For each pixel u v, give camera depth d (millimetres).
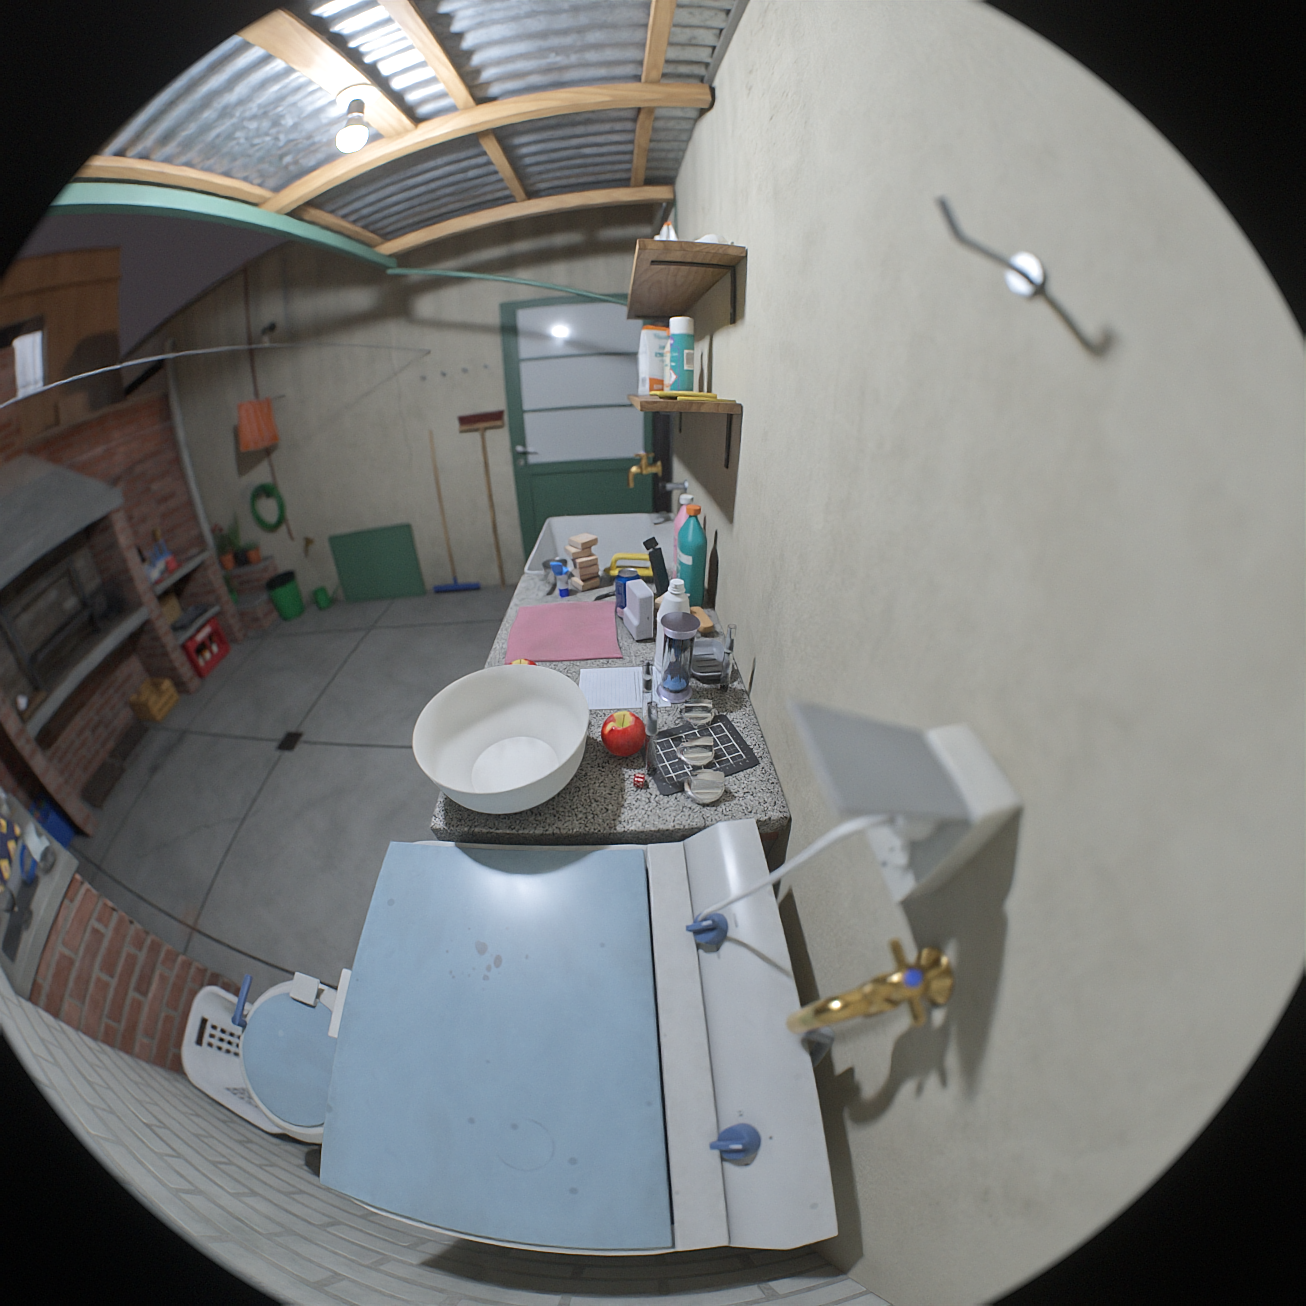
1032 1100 85
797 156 276
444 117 377
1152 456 84
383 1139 202
